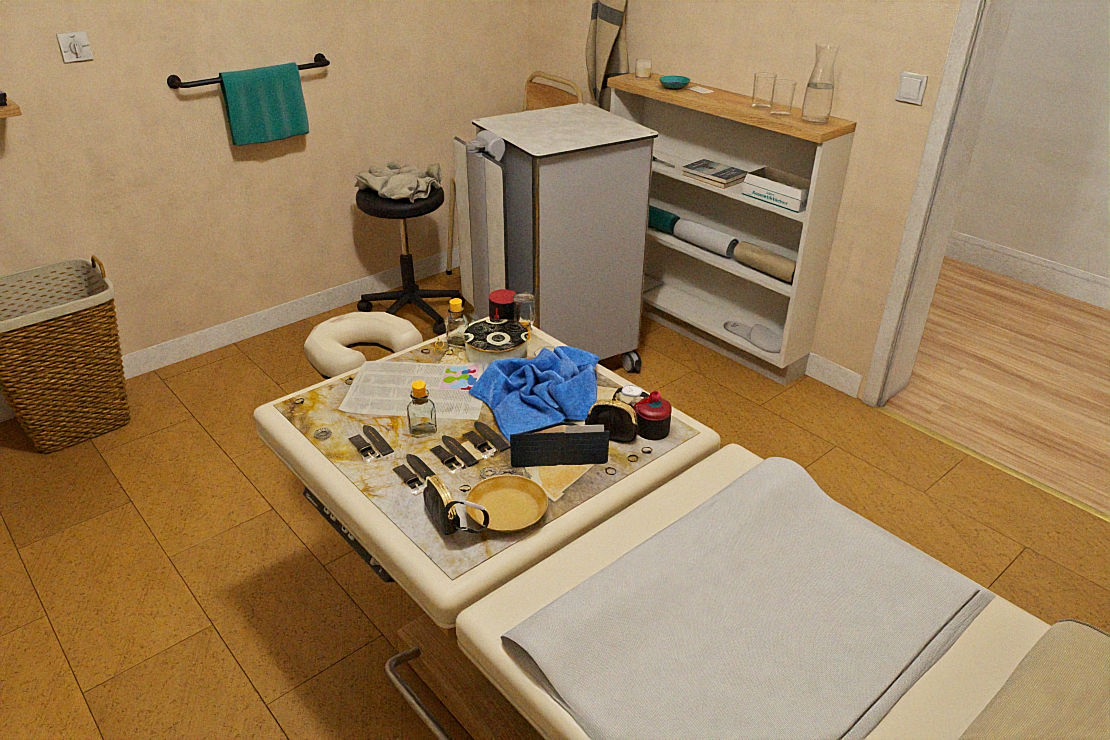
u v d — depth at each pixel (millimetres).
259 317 3236
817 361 2980
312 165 3131
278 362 3086
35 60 2421
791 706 1149
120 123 2638
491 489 1523
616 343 2946
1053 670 1091
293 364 3075
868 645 1238
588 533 1447
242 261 3101
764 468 1539
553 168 2467
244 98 2764
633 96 3122
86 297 2444
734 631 1258
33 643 1995
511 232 2700
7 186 2503
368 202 3008
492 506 1490
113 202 2719
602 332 2885
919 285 2669
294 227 3186
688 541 1395
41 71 2442
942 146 2372
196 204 2901
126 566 2210
